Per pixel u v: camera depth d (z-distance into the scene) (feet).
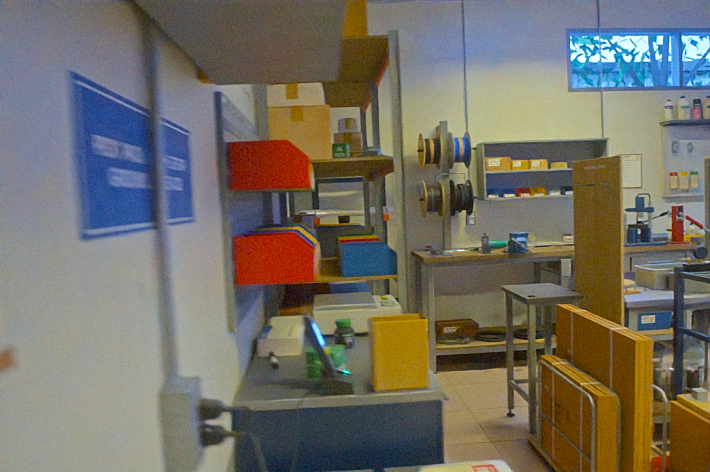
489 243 14.321
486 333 15.451
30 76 1.565
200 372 3.508
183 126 3.375
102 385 1.978
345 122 10.306
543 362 9.189
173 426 2.616
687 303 9.282
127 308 2.278
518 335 14.944
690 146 16.327
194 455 2.631
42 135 1.627
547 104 16.192
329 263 9.241
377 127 10.071
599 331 8.132
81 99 1.899
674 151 16.217
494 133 16.184
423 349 4.547
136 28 2.540
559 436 8.796
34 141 1.578
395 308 6.398
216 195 4.342
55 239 1.683
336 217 16.155
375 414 4.497
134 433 2.271
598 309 10.094
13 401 1.401
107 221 2.094
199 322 3.557
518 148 16.183
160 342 2.705
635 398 7.201
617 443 7.525
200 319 3.589
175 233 3.086
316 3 2.433
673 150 16.213
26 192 1.523
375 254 7.525
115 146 2.209
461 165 16.206
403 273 7.412
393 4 15.820
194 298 3.456
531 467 9.240
